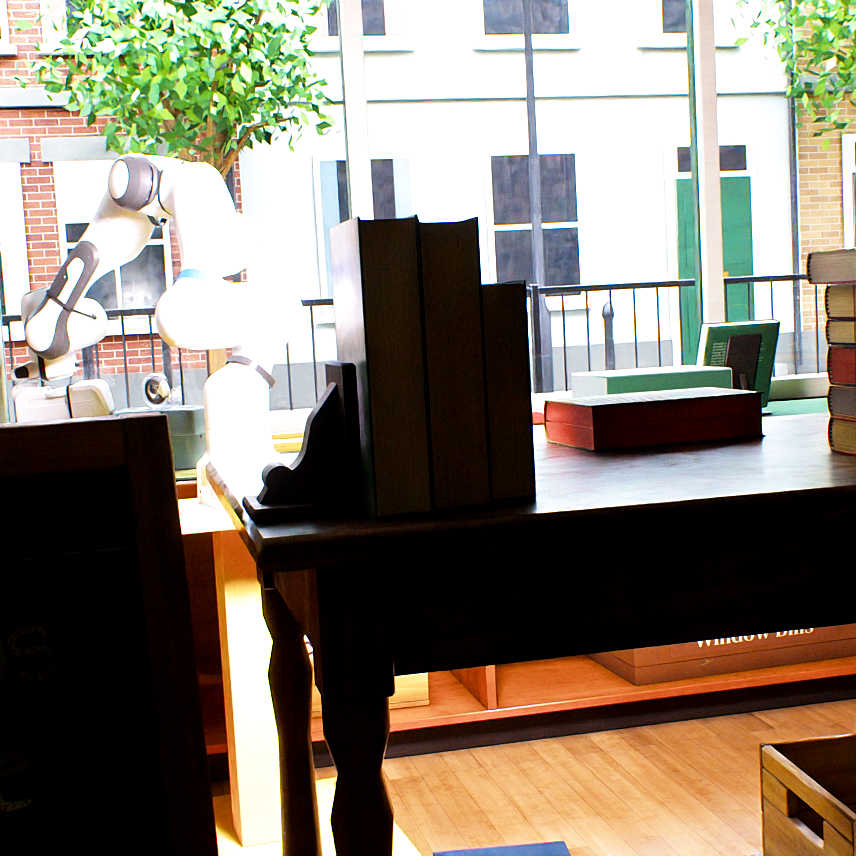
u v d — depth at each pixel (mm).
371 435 1104
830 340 1395
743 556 1211
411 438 1119
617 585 1186
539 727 2861
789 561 1222
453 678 3043
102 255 2537
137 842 1263
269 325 2286
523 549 1164
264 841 2347
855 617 1242
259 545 1051
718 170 3642
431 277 1118
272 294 2295
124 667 1283
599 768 2668
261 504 1155
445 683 3006
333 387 1167
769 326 3317
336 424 1167
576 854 2262
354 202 3429
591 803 2486
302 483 1165
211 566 3300
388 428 1114
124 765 1270
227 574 2291
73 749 1256
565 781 2607
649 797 2500
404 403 1115
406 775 2688
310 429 1163
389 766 2746
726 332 3266
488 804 2509
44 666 1259
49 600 1270
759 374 3357
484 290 1158
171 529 1312
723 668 2960
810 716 2919
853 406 1358
